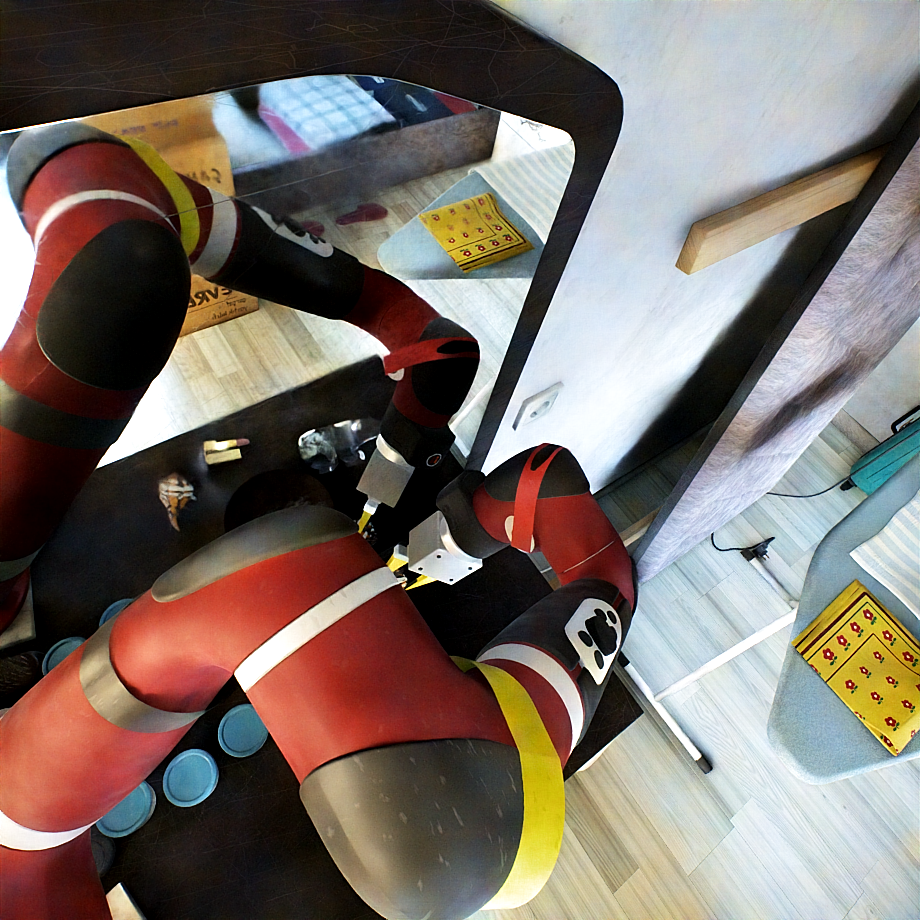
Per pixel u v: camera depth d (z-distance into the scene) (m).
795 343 1.116
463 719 0.304
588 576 0.622
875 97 0.795
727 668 1.819
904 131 0.843
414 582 0.877
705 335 1.239
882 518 1.103
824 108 0.732
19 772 0.381
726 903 1.502
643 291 0.856
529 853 0.300
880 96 0.802
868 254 0.957
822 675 0.924
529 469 0.653
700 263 0.768
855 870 1.583
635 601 0.606
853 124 0.823
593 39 0.430
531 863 0.301
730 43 0.525
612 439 1.503
